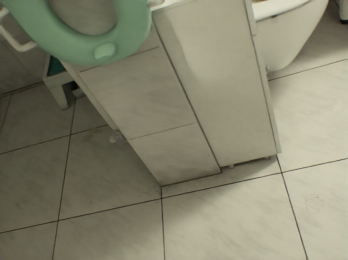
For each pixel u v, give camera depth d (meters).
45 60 2.103
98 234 1.452
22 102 2.167
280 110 1.511
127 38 0.870
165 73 1.024
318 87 1.515
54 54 0.896
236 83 1.075
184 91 1.095
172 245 1.321
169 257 1.298
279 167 1.361
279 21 1.232
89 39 0.905
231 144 1.302
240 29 0.931
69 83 2.121
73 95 2.041
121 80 1.036
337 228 1.167
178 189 1.451
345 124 1.374
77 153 1.760
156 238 1.358
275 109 1.522
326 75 1.537
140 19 0.830
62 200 1.618
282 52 1.360
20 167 1.837
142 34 0.864
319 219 1.202
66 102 1.956
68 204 1.593
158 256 1.314
